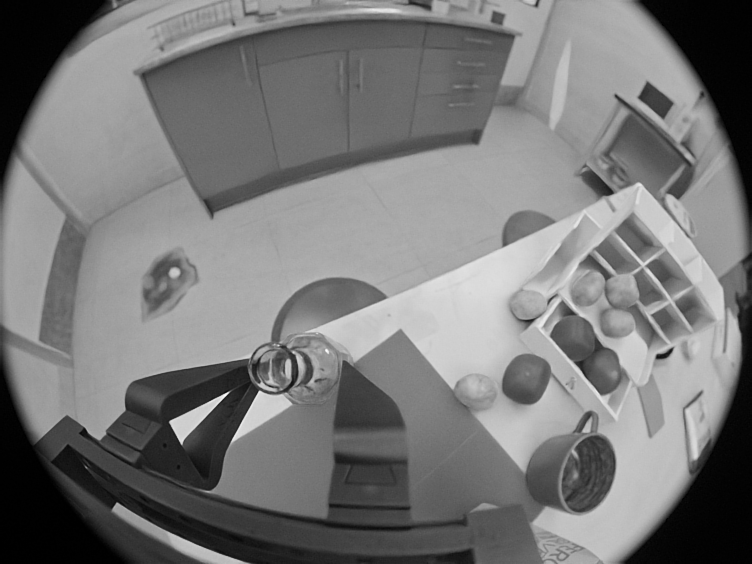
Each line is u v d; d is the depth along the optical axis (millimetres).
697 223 826
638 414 268
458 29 957
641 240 261
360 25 824
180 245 1243
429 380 305
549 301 345
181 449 66
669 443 230
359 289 673
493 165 1693
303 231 1314
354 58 955
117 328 982
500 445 264
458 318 347
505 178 1631
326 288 670
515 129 2031
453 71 1183
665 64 800
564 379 288
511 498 229
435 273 1232
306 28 759
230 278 1165
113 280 1109
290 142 1199
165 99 718
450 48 1059
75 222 1112
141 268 1159
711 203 696
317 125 1186
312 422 274
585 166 1888
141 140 1149
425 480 246
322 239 1295
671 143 878
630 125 1372
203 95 798
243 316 1079
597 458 210
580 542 179
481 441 268
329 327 333
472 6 1239
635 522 171
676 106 739
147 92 650
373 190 1479
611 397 269
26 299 601
